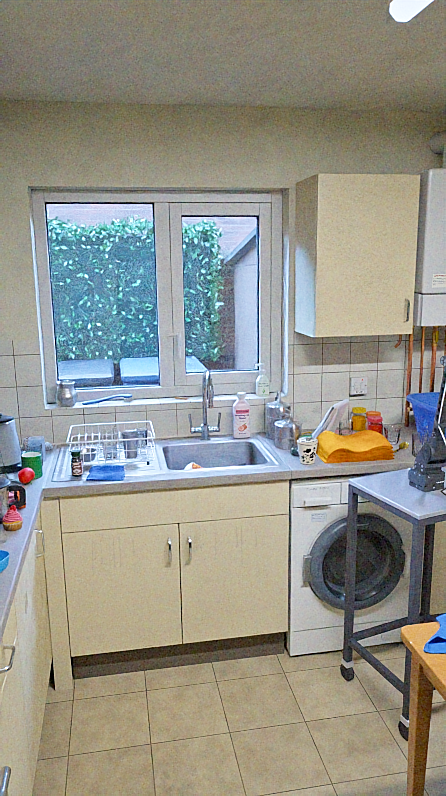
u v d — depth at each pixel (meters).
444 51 2.112
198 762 2.206
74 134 2.704
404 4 1.579
